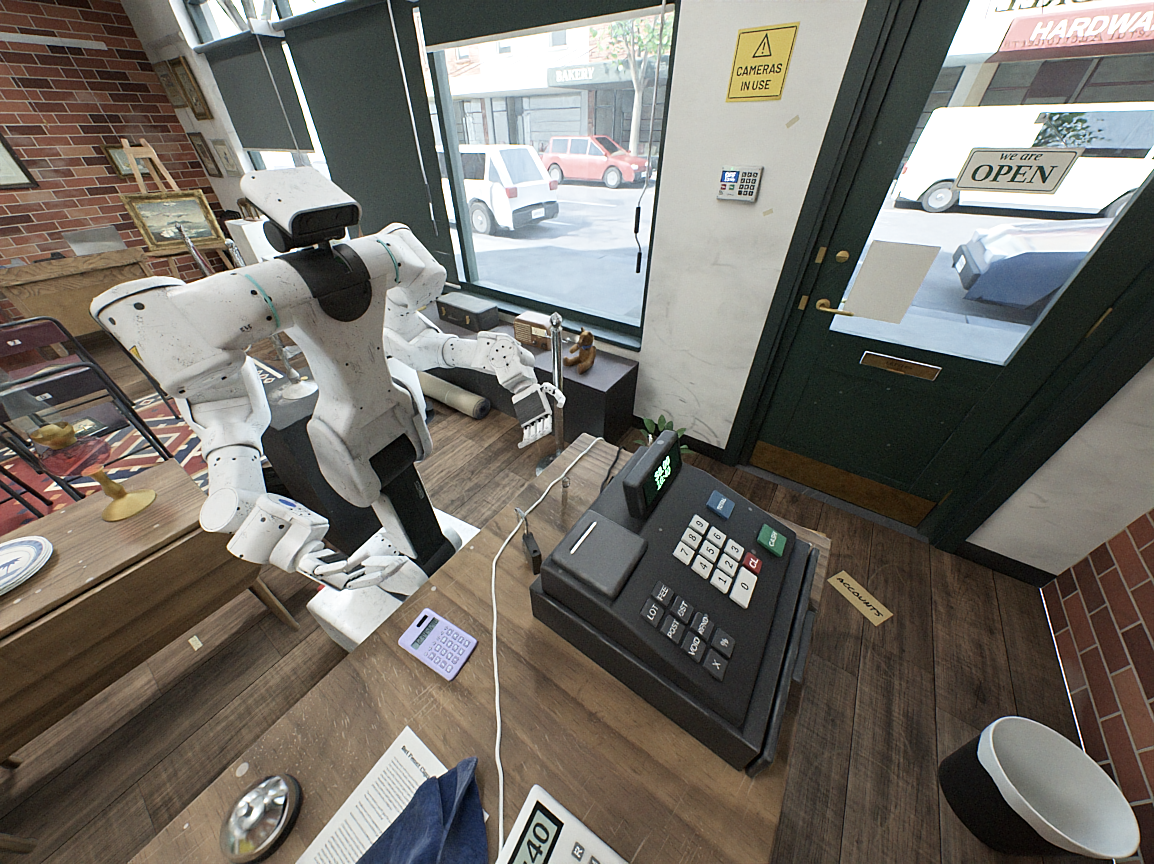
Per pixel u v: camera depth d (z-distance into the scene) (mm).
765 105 1413
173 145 4351
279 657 1496
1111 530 1444
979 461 1612
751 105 1436
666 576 578
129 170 4143
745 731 482
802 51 1292
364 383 783
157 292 513
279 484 1934
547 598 622
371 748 556
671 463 703
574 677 624
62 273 3109
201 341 537
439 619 690
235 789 523
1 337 2120
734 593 577
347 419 786
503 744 557
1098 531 1467
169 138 4309
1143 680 1165
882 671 1430
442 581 759
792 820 1128
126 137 4070
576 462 1023
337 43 2550
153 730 1318
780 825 1120
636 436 2529
